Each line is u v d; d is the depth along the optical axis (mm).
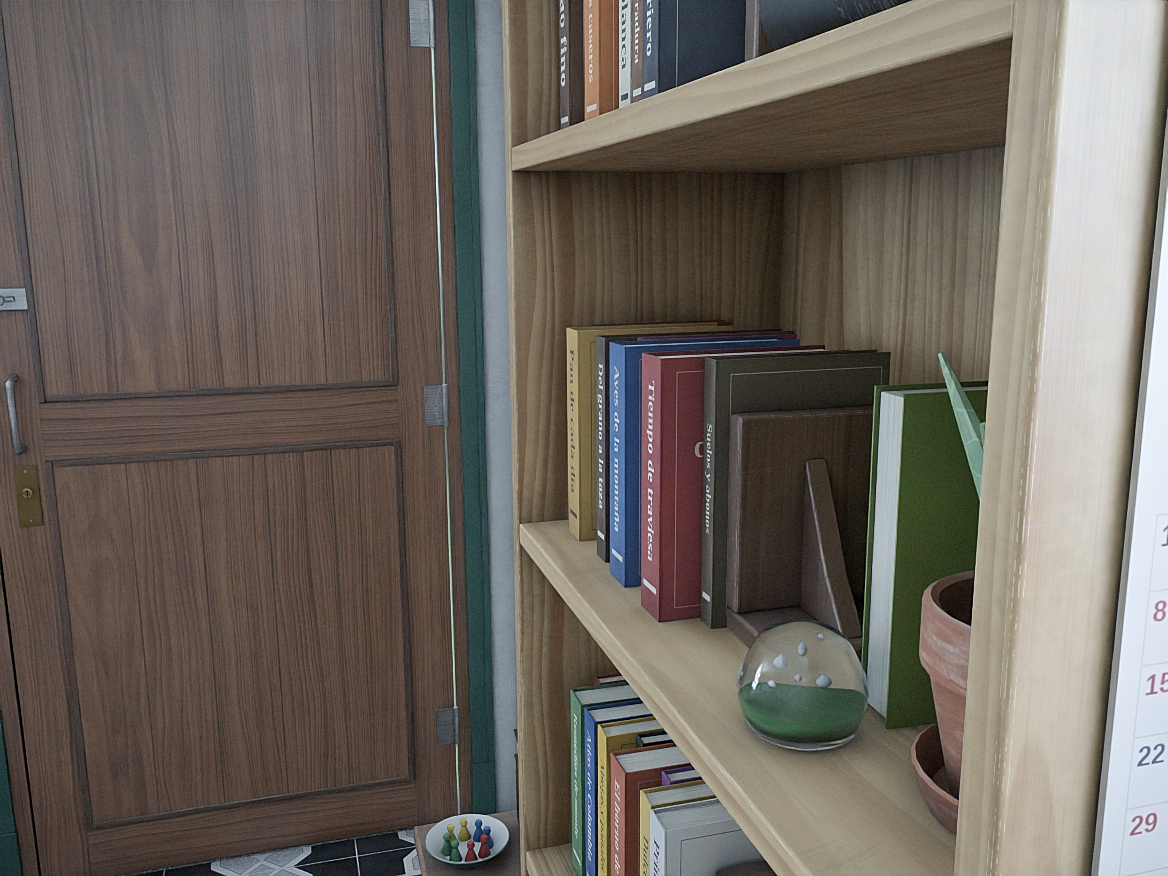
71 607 2086
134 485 2075
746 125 521
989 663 307
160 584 2125
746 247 970
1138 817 318
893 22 337
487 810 2417
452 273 2172
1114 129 274
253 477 2136
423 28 2065
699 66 661
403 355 2178
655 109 551
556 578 831
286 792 2284
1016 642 298
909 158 774
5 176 1914
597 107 774
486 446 2267
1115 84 272
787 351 734
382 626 2273
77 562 2073
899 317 800
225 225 2030
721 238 961
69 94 1914
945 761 477
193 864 2264
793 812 480
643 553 734
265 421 2125
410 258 2144
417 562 2272
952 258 732
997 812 309
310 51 2014
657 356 713
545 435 950
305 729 2269
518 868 1292
